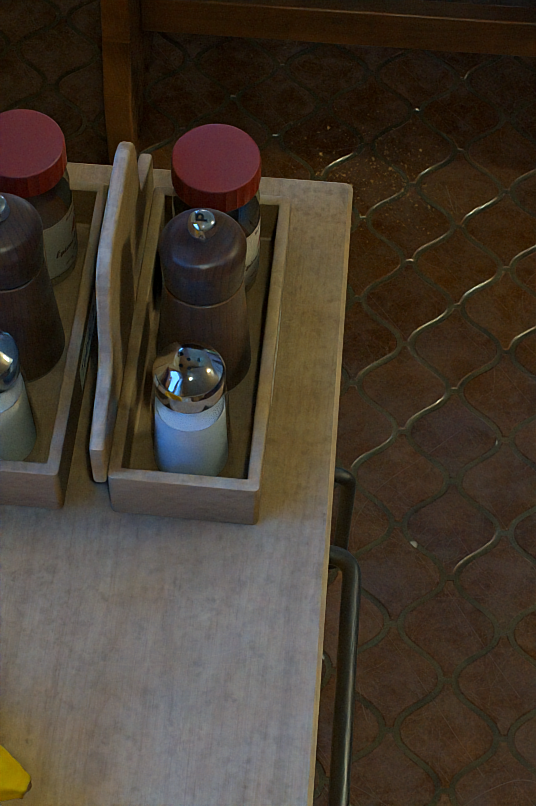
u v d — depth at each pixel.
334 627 1.804
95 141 2.138
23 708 0.798
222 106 2.175
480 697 1.767
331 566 1.262
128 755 0.787
